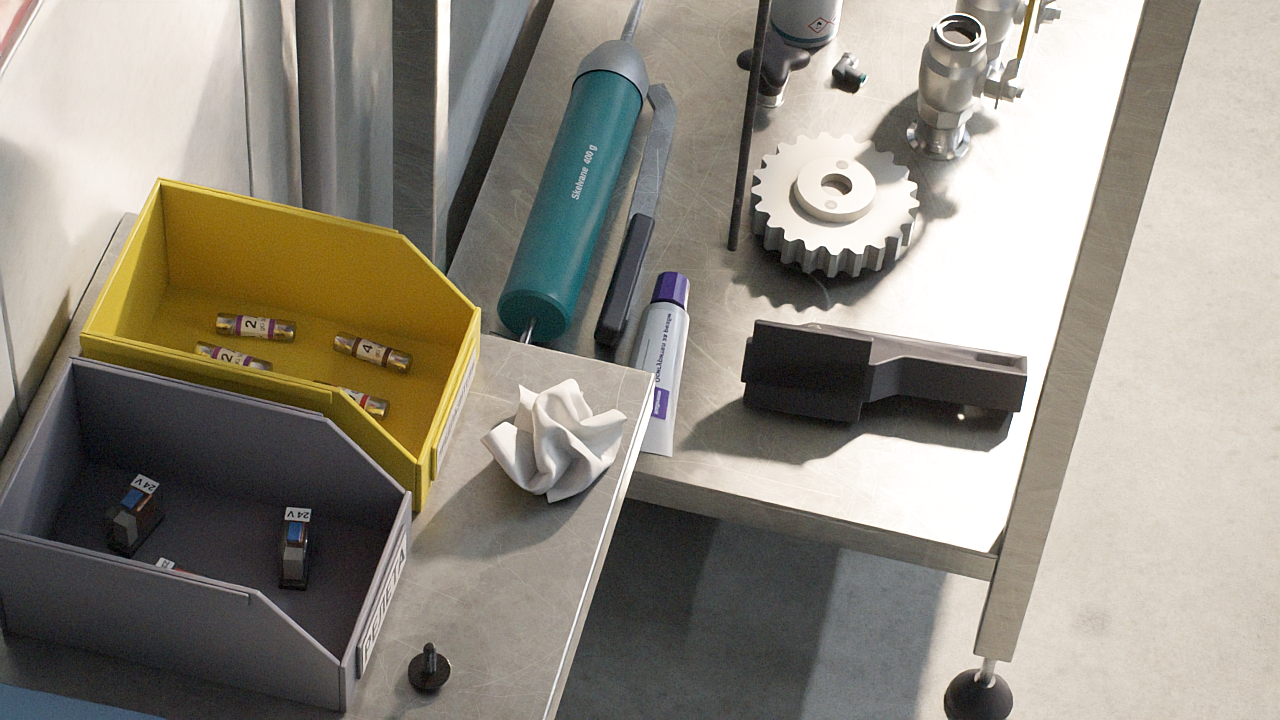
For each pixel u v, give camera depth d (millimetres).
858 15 2411
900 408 2143
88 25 1305
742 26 2393
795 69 2307
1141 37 1676
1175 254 2537
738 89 2345
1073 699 2229
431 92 1847
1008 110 2352
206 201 1374
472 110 2274
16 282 1287
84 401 1318
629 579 2272
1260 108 2662
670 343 2133
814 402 2118
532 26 2458
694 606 2260
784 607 2266
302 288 1405
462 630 1312
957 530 2074
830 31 2375
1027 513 2019
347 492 1323
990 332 2197
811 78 2359
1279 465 2393
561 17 2385
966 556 2071
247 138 1629
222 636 1255
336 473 1314
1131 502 2357
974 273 2234
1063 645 2261
